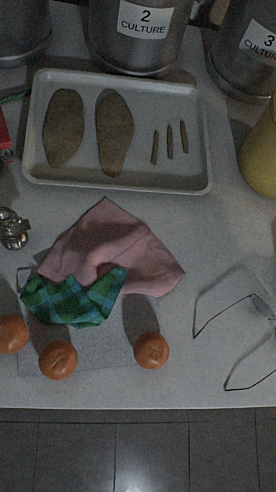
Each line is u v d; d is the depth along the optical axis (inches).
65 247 24.97
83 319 22.82
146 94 31.52
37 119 28.43
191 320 25.45
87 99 30.14
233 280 27.12
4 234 22.27
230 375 24.64
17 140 27.74
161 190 27.51
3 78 29.51
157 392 23.36
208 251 27.58
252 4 26.06
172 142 30.07
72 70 29.89
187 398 23.58
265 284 27.51
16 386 21.90
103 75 30.31
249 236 28.73
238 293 26.83
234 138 31.86
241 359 25.17
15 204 25.93
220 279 26.96
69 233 25.82
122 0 24.63
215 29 38.77
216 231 28.32
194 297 26.08
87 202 27.06
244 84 31.71
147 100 31.31
